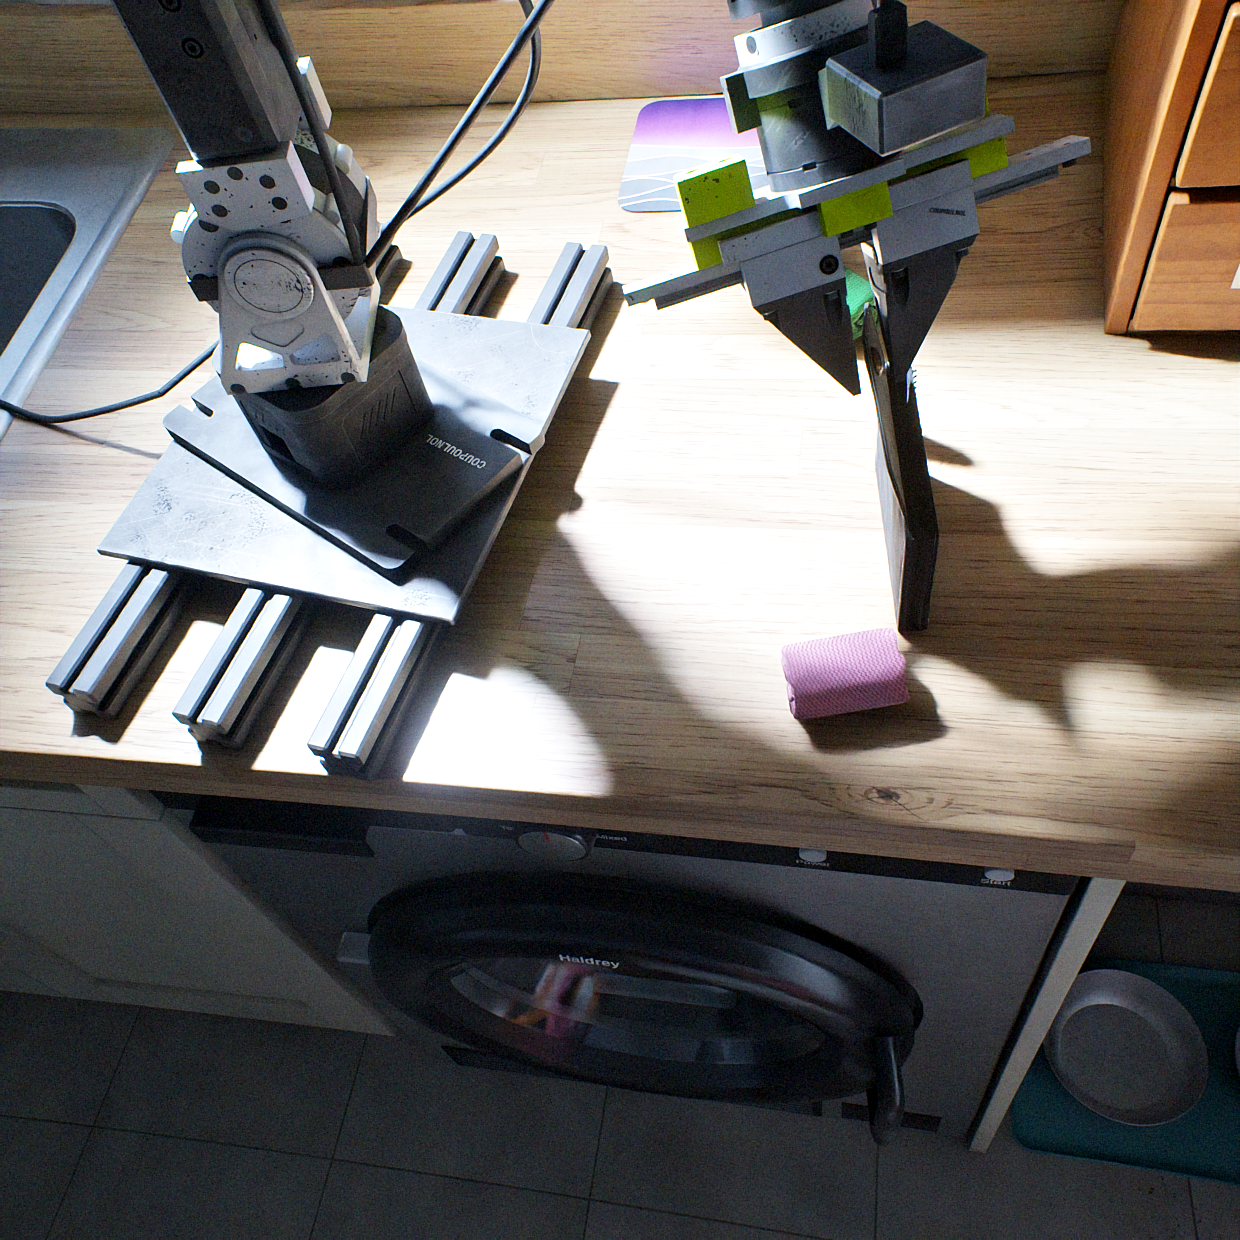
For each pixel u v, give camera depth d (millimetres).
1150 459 665
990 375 718
